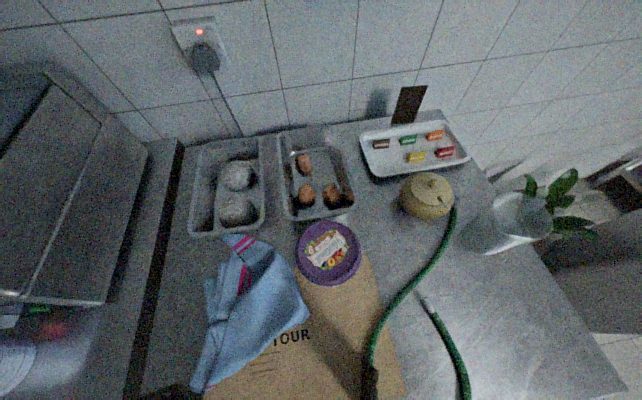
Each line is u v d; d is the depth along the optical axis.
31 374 0.398
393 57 0.596
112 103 0.576
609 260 0.890
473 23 0.556
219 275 0.449
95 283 0.425
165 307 0.444
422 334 0.403
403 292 0.428
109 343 0.417
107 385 0.386
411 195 0.466
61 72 0.428
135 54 0.492
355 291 0.440
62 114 0.417
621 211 1.446
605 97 0.878
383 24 0.524
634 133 1.157
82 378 0.392
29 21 0.419
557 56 0.680
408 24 0.533
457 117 0.834
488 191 0.544
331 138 0.600
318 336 0.405
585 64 0.723
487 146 1.032
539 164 1.277
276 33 0.503
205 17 0.454
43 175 0.370
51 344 0.420
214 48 0.480
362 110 0.731
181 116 0.640
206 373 0.384
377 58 0.591
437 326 0.408
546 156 1.210
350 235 0.382
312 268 0.357
